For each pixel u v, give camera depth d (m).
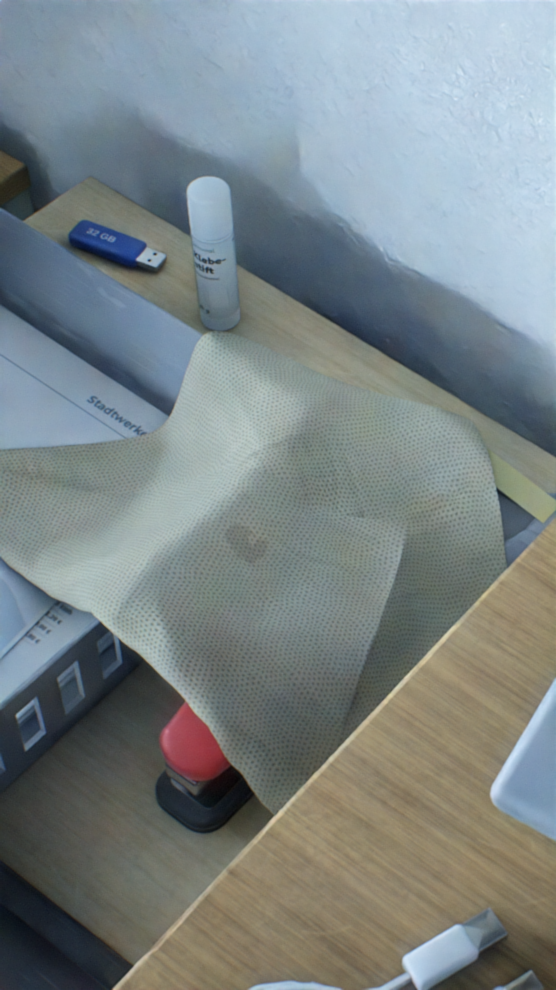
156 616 0.717
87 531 0.794
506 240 0.846
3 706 0.689
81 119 1.015
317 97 0.865
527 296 0.865
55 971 0.636
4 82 1.042
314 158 0.899
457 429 0.815
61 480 0.834
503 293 0.875
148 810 0.736
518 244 0.843
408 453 0.810
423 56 0.796
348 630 0.746
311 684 0.727
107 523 0.797
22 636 0.775
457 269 0.886
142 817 0.733
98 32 0.946
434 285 0.907
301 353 0.916
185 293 0.936
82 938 0.657
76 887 0.710
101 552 0.765
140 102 0.965
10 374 0.876
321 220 0.932
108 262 0.946
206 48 0.895
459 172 0.835
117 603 0.721
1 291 0.917
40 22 0.975
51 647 0.774
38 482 0.813
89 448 0.848
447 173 0.841
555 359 0.884
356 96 0.845
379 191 0.883
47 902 0.666
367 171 0.879
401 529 0.784
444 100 0.807
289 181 0.927
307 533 0.777
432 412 0.819
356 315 0.971
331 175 0.900
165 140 0.975
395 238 0.901
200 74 0.913
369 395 0.826
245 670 0.717
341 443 0.801
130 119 0.983
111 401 0.871
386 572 0.773
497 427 0.896
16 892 0.667
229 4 0.859
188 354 0.845
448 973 0.551
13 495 0.807
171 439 0.846
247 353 0.824
